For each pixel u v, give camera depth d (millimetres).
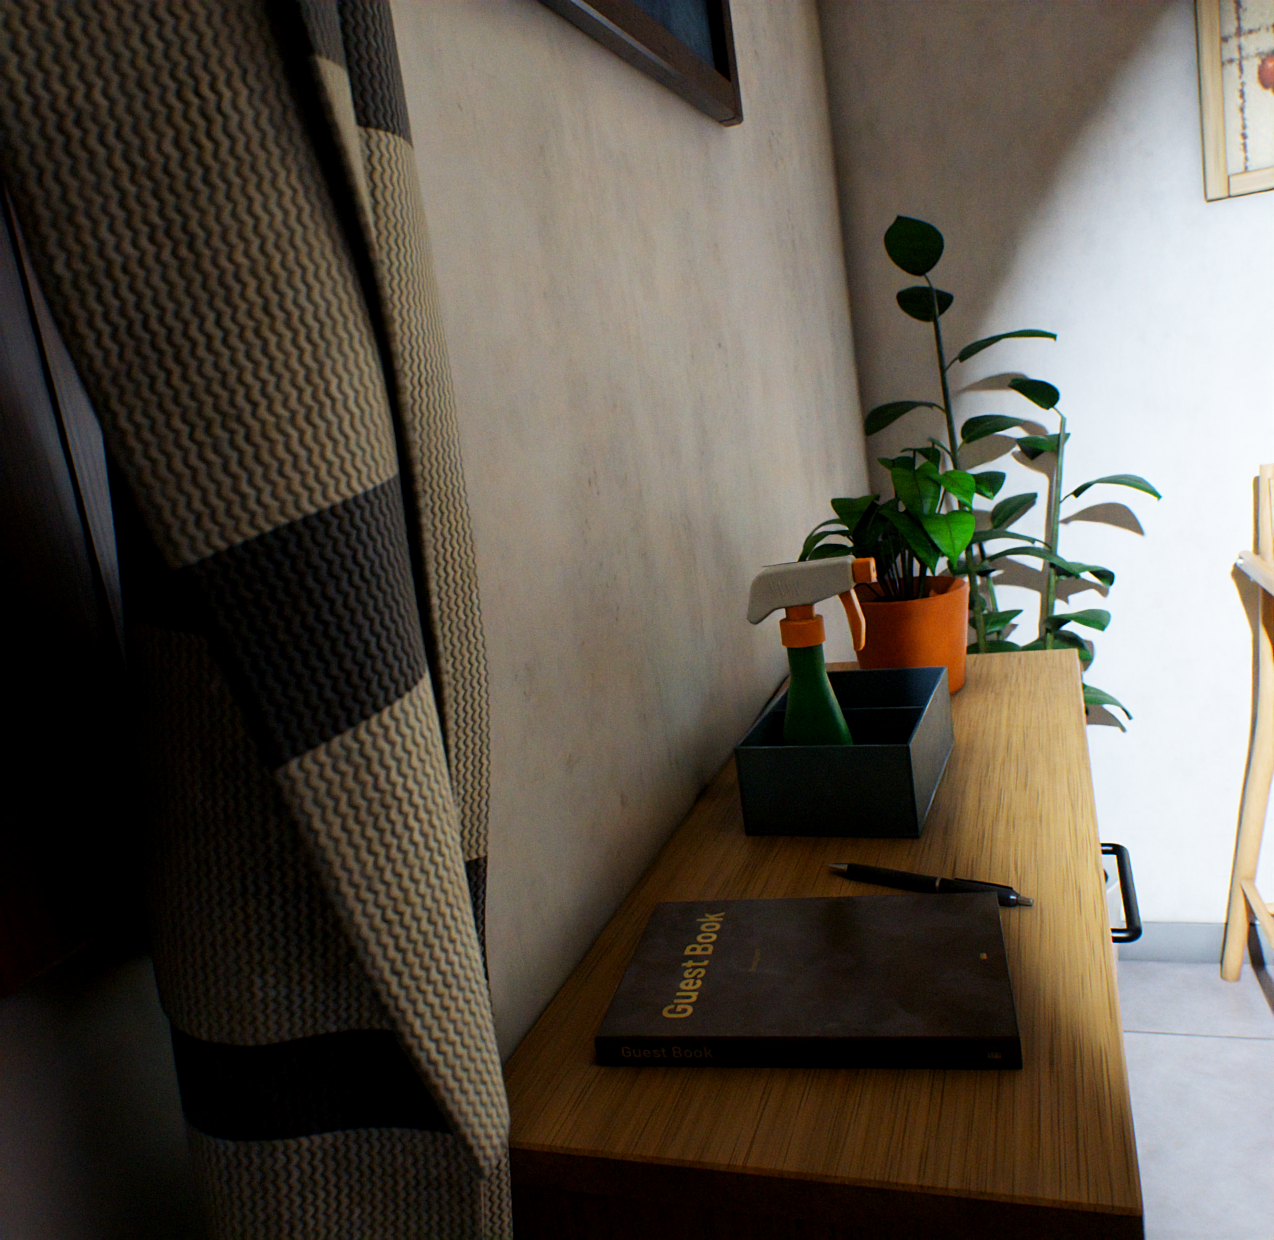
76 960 349
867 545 1049
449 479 378
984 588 1925
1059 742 929
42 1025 336
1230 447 1747
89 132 233
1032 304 1792
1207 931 1932
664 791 861
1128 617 1858
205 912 319
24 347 324
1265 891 1891
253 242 247
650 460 885
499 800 613
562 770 691
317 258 256
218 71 242
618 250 850
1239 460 1748
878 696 978
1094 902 664
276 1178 337
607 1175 512
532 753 655
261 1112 335
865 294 1874
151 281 239
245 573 250
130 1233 361
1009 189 1763
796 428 1409
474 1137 285
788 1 1560
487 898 593
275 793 307
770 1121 514
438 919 279
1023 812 804
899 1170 471
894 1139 490
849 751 791
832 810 807
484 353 634
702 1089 545
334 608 259
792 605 822
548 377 713
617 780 774
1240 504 1762
